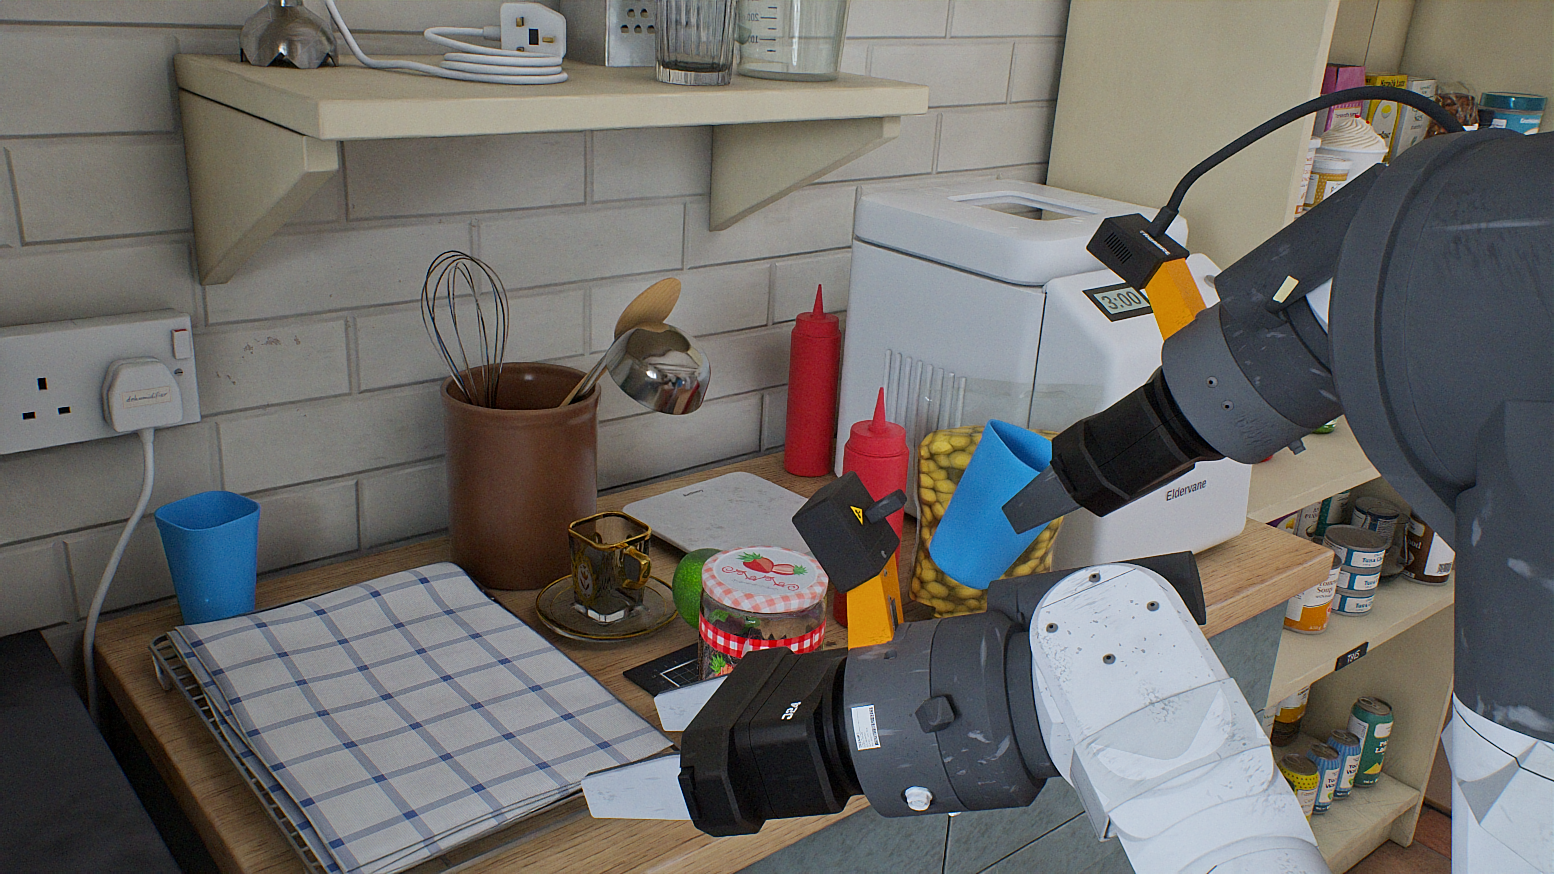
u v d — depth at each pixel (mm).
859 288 1284
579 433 1092
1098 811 500
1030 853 1149
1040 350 1127
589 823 830
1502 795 293
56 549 1012
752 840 844
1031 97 1576
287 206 868
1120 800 486
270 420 1088
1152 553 1170
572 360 1264
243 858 784
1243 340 689
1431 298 303
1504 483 294
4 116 903
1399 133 1982
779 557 885
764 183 1238
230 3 971
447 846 765
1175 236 1237
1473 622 308
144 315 987
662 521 1223
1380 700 2255
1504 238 292
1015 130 1576
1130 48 1491
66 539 1014
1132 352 1083
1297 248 647
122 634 1016
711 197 1306
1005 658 571
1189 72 1439
